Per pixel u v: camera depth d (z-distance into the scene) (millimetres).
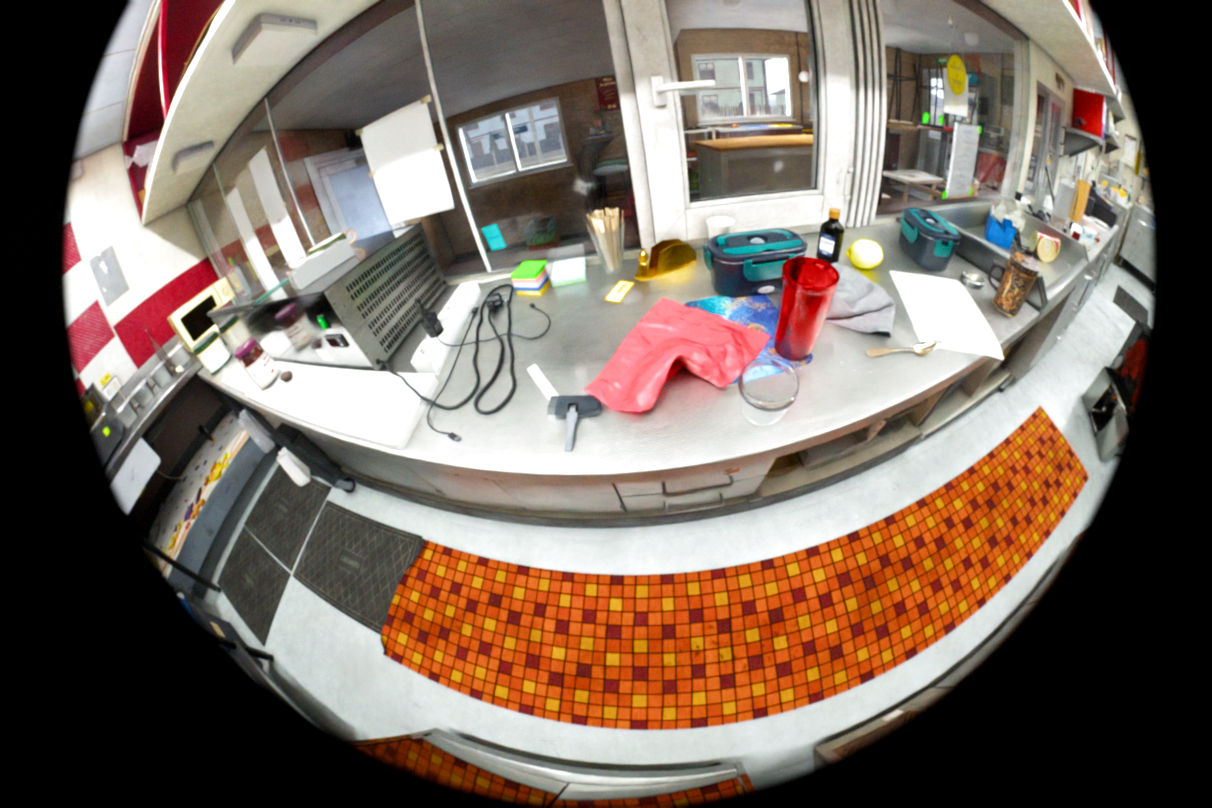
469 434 382
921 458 590
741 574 529
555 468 325
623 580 585
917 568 287
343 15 436
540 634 430
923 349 321
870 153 649
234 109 446
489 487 625
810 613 346
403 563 586
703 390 401
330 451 720
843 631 251
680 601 498
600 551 683
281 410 379
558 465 329
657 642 393
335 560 505
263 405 401
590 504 649
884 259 575
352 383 467
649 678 293
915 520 423
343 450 670
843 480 674
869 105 573
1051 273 276
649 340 517
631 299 651
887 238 659
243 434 697
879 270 543
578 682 291
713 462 300
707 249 595
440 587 534
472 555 661
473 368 520
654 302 626
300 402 408
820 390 342
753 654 296
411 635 345
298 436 672
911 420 636
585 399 408
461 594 525
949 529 317
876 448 626
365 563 541
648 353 464
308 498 720
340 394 436
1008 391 530
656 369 392
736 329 491
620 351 500
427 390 451
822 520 591
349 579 456
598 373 472
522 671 312
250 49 264
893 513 488
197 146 405
